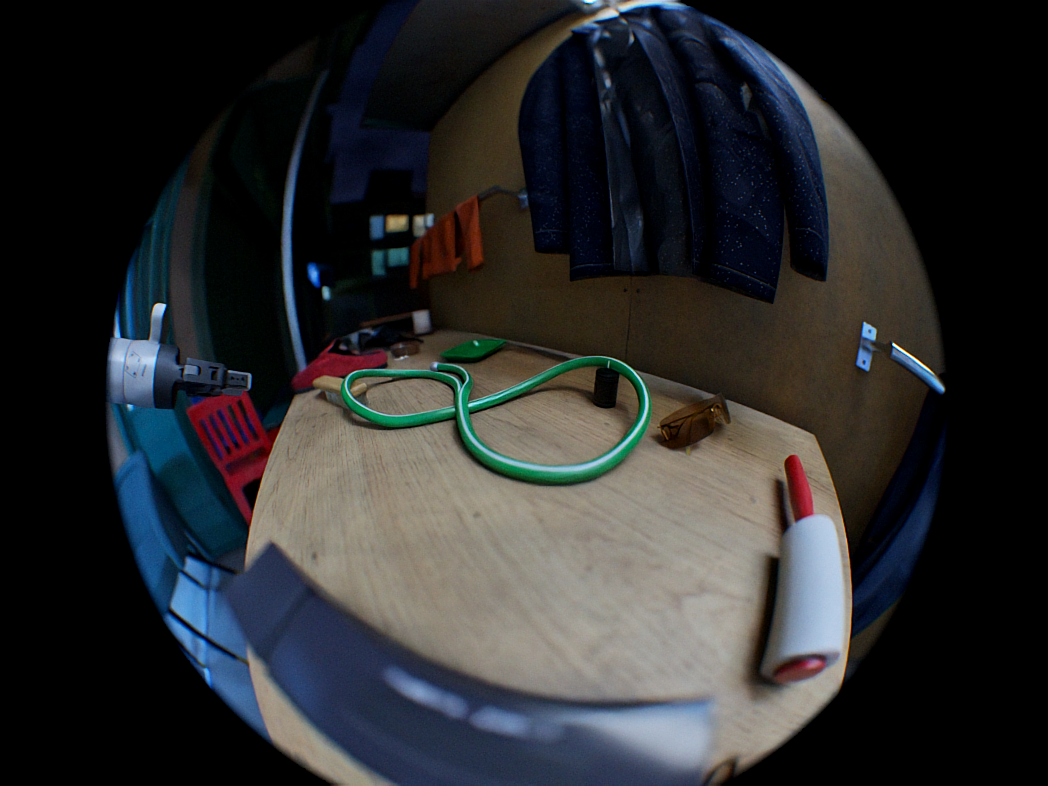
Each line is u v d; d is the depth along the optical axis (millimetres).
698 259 232
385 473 210
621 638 83
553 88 212
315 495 168
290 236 621
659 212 266
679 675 52
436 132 697
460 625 94
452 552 141
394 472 213
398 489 192
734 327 306
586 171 276
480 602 109
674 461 216
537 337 699
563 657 78
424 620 94
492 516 172
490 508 179
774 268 150
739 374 323
